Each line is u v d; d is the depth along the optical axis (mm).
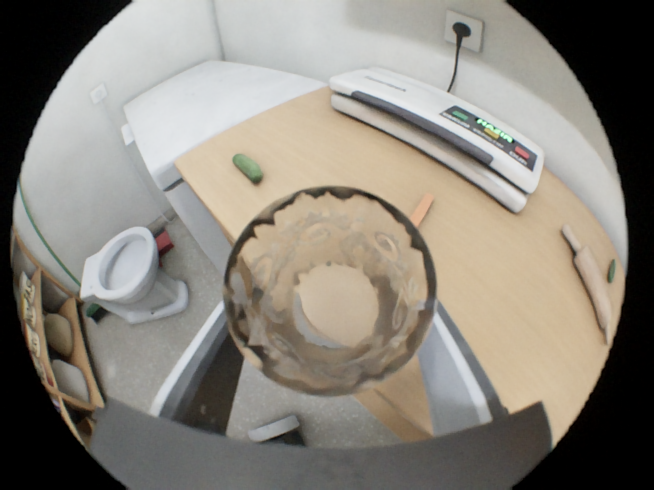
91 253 1143
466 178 331
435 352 73
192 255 1347
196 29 828
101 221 1111
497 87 358
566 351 176
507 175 257
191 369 59
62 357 832
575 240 228
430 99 330
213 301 1189
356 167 348
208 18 817
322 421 871
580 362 158
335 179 335
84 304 1177
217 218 312
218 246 713
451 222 287
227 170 363
